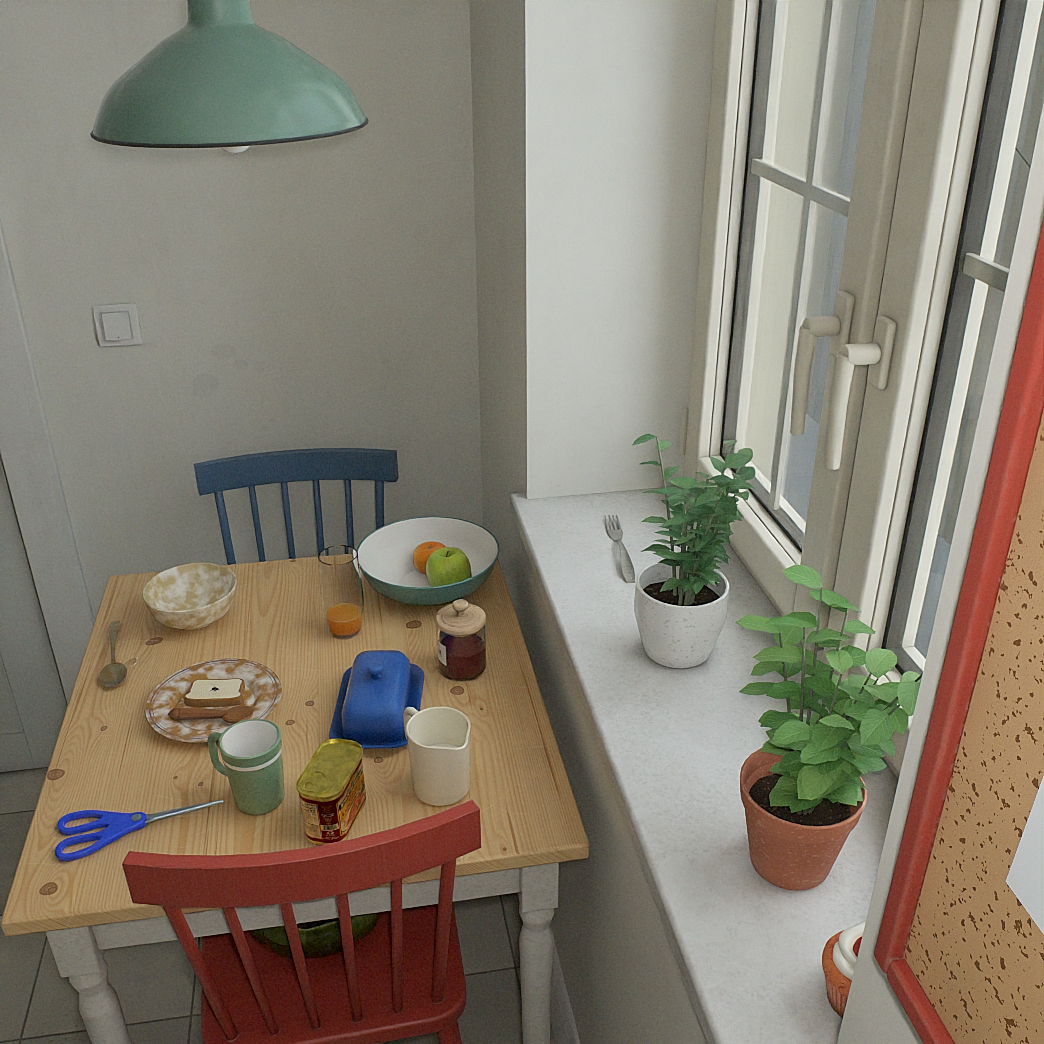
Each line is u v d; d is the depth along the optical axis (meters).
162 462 2.126
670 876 0.990
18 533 2.143
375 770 1.356
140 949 1.982
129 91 1.042
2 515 2.119
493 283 1.844
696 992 0.882
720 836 1.035
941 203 0.910
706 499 1.145
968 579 0.436
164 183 1.877
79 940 1.210
